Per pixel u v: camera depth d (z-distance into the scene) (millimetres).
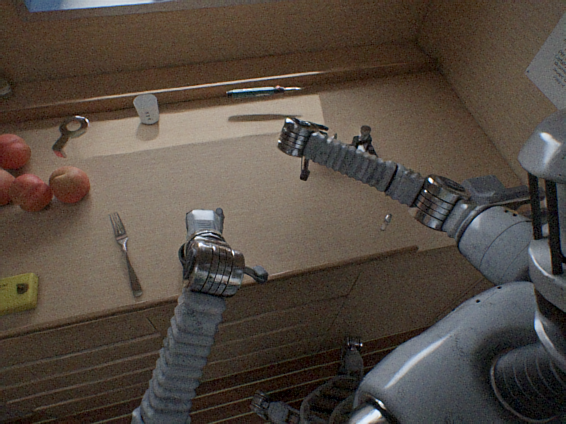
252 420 1457
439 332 470
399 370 442
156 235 864
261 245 863
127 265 810
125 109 1086
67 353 917
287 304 987
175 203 915
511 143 1018
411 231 902
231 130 1059
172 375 501
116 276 805
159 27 1096
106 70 1164
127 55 1141
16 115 1017
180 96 1094
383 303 1206
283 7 1136
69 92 1114
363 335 1529
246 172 979
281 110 1114
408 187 759
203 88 1091
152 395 510
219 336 1072
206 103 1116
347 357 1362
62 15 1003
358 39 1292
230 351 1235
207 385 1517
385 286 1064
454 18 1145
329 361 1590
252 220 899
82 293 781
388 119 1114
